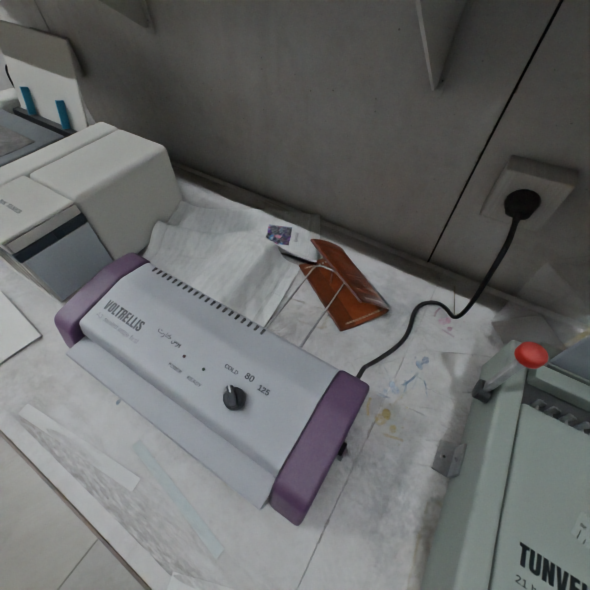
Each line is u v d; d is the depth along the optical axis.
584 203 0.423
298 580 0.338
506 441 0.340
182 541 0.359
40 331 0.528
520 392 0.372
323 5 0.431
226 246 0.607
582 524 0.298
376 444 0.418
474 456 0.353
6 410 0.450
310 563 0.346
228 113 0.645
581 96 0.359
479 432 0.371
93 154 0.553
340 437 0.344
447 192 0.511
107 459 0.410
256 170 0.713
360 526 0.365
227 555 0.351
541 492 0.313
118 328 0.439
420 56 0.411
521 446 0.337
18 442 0.425
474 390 0.405
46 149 0.565
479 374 0.475
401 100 0.457
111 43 0.691
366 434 0.425
